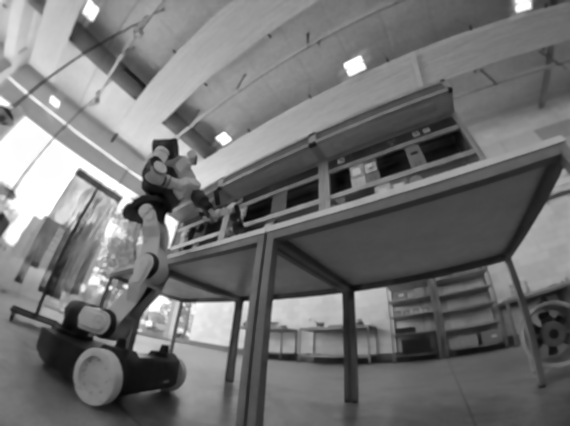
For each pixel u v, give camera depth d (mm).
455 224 770
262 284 744
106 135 7313
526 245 3931
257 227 2185
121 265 15000
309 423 718
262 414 516
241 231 1735
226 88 6212
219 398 976
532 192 585
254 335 662
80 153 7461
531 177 530
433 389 1154
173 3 4140
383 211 657
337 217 723
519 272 3786
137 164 8364
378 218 754
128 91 5415
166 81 5056
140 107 5651
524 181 547
